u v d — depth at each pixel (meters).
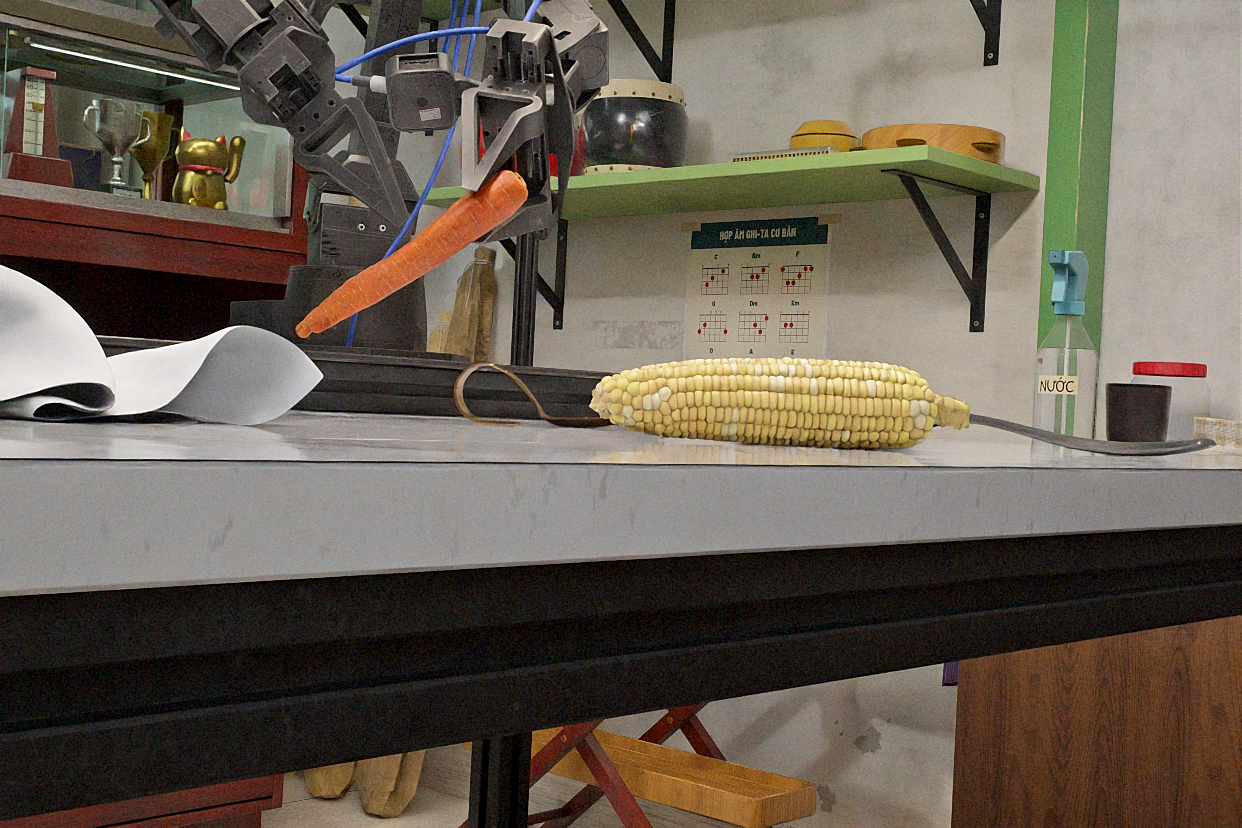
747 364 0.814
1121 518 0.710
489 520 0.425
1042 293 2.156
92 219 2.372
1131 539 0.742
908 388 0.814
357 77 1.095
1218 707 1.576
